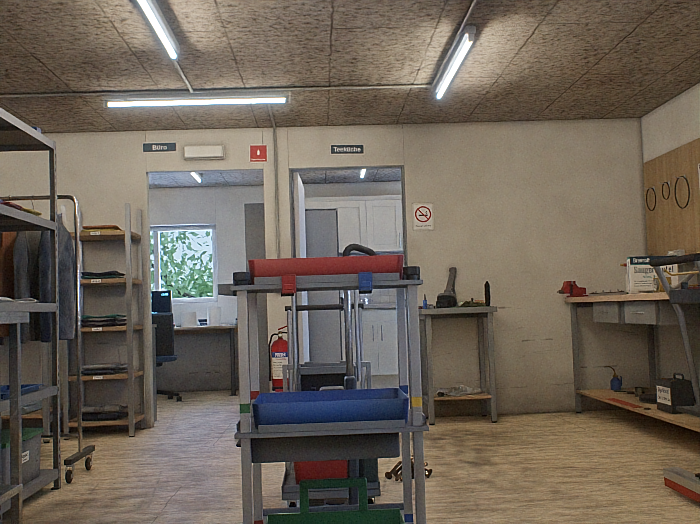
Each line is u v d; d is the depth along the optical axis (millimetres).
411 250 6619
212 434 6017
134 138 6591
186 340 9481
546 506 3549
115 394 6468
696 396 3611
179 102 5481
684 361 6078
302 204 7267
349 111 6195
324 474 3451
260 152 6619
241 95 5484
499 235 6652
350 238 9294
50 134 6569
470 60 5011
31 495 4134
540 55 4958
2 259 4498
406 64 5047
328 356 7621
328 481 2336
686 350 3622
